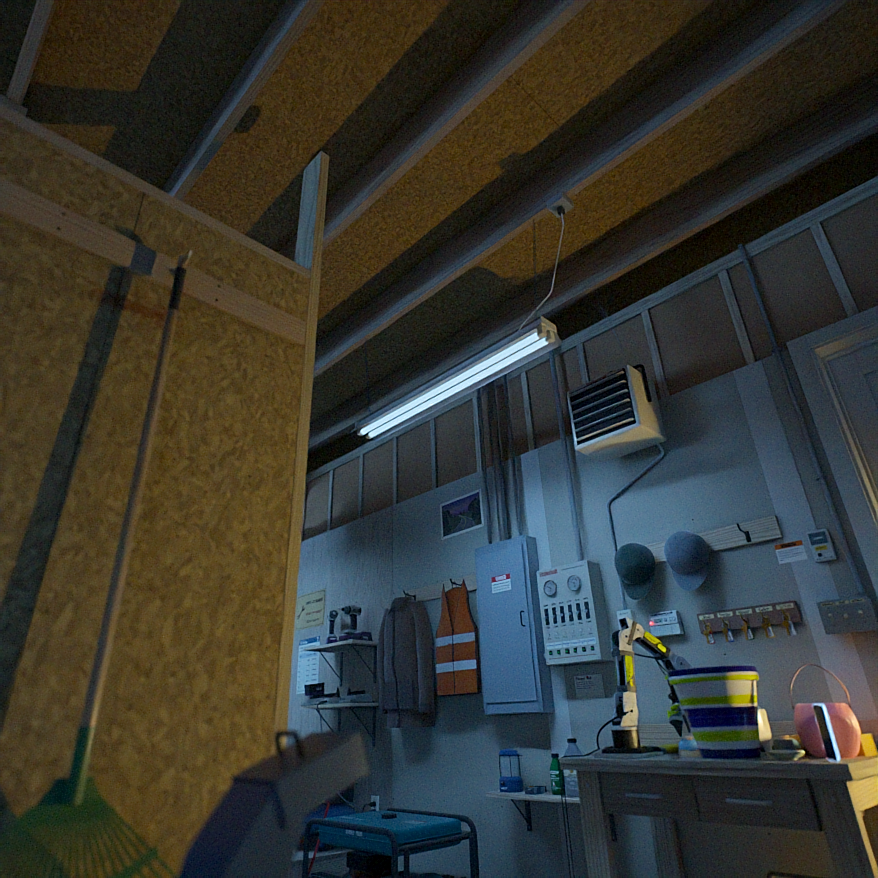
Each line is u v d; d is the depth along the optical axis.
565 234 3.052
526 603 3.008
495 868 2.816
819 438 2.346
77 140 2.504
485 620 3.168
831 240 2.554
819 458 2.325
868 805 1.717
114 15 2.072
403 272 3.280
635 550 2.627
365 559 4.263
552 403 3.433
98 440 1.354
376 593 4.060
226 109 2.228
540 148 2.591
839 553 2.185
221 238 1.810
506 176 2.720
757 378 2.593
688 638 2.484
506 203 2.802
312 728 4.136
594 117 2.464
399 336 3.818
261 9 2.065
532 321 3.322
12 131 1.467
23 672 1.114
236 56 2.207
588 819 2.061
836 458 2.272
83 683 1.174
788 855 2.036
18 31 2.111
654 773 1.949
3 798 1.035
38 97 2.332
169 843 1.181
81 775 1.042
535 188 2.677
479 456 3.720
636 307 3.178
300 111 2.410
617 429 2.617
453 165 2.660
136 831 1.150
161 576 1.346
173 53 2.192
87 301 1.450
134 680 1.237
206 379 1.604
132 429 1.417
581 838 2.563
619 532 2.860
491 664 3.055
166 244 1.665
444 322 3.696
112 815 1.071
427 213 2.906
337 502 4.784
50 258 1.423
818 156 2.388
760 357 2.629
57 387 1.332
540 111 2.435
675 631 2.500
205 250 1.752
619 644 2.263
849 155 2.647
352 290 3.405
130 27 2.108
